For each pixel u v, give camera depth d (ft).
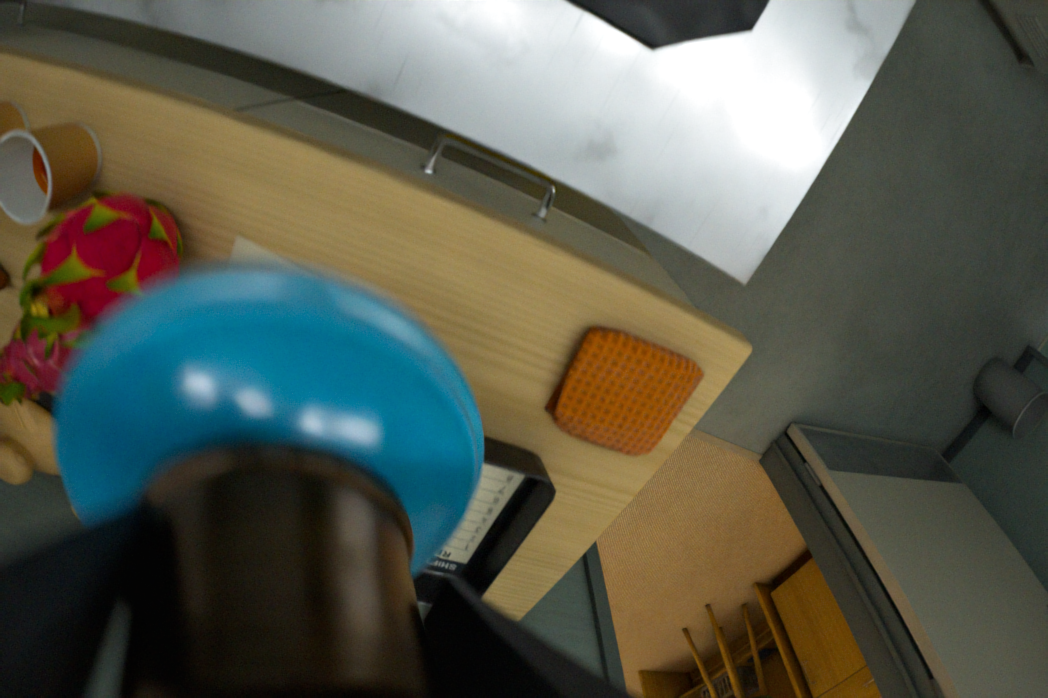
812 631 5.796
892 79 3.165
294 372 0.223
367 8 1.002
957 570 3.505
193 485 0.193
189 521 0.177
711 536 6.215
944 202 3.776
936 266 4.169
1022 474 4.491
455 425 0.290
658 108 1.177
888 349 4.722
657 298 1.155
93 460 0.203
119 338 0.199
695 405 1.328
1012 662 2.541
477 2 1.016
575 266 1.094
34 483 1.285
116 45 1.260
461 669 0.223
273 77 1.705
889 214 3.864
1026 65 2.791
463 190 1.345
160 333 0.201
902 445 5.441
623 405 1.239
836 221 3.910
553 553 1.646
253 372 0.214
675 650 8.165
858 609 3.523
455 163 1.632
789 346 4.625
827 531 4.166
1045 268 4.181
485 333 1.174
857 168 3.631
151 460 0.203
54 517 1.254
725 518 6.026
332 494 0.217
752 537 6.332
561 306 1.146
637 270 1.526
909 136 3.438
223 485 0.194
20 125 0.737
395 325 0.262
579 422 1.257
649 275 1.553
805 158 1.247
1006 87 3.044
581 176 1.274
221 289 0.216
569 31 1.065
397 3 1.003
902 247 4.051
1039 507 4.099
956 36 2.855
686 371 1.198
